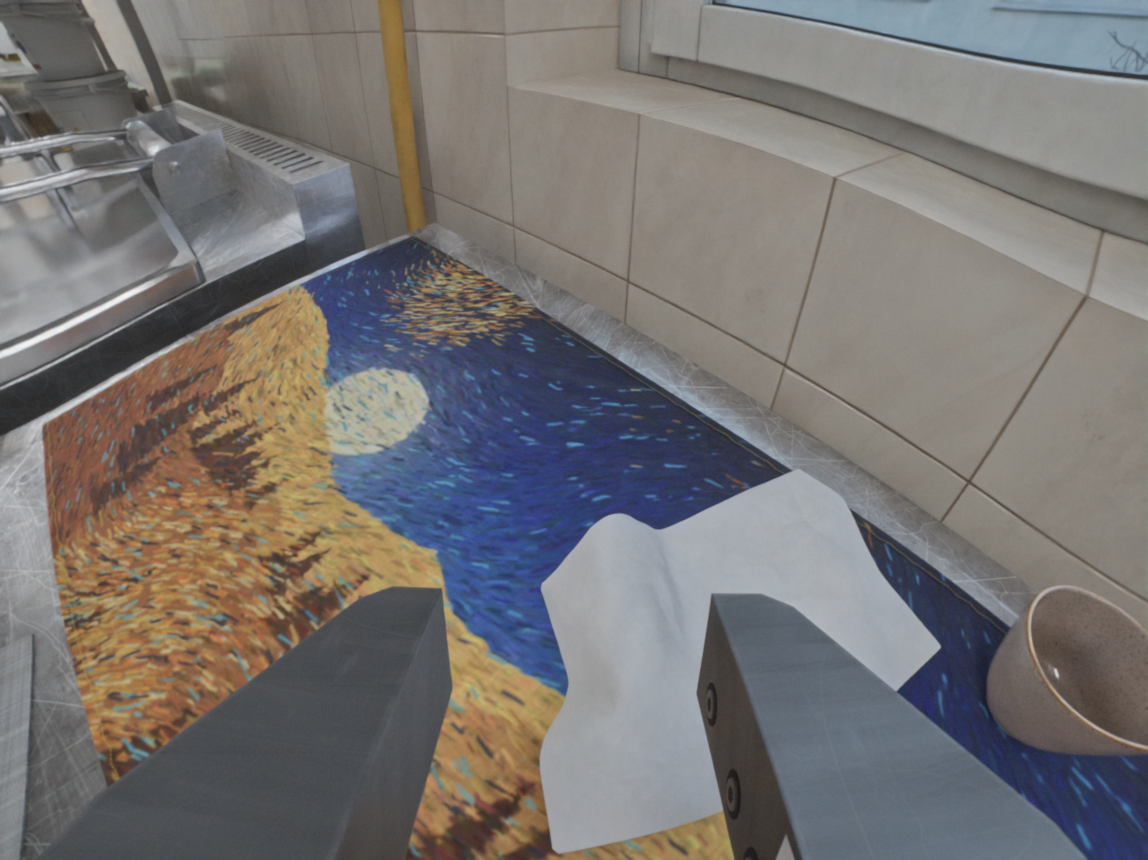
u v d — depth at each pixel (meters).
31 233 0.678
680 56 0.606
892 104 0.460
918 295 0.399
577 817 0.238
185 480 0.395
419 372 0.483
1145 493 0.317
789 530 0.355
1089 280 0.312
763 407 0.457
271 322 0.547
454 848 0.235
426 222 0.929
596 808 0.239
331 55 0.872
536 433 0.432
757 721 0.071
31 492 0.383
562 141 0.603
